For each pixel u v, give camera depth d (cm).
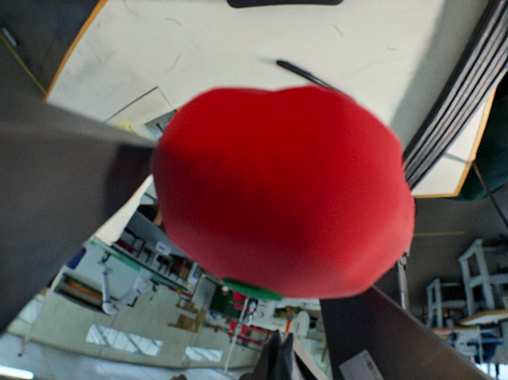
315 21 20.0
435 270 204.6
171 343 479.1
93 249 284.4
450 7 12.8
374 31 18.6
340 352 5.3
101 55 29.9
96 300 328.8
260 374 5.7
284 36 22.6
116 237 29.5
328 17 19.2
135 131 45.3
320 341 833.9
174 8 22.0
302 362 6.3
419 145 25.9
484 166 33.5
